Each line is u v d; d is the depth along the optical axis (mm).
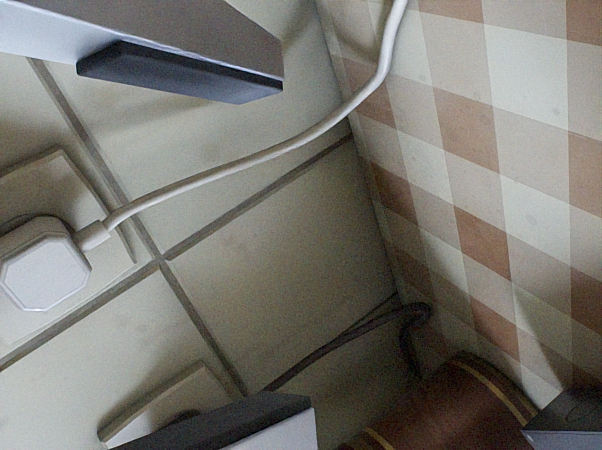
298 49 326
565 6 187
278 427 89
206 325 372
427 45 256
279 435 89
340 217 395
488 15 217
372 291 445
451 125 275
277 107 334
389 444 364
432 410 373
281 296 396
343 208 394
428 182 322
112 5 71
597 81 193
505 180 264
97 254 301
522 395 369
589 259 247
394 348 491
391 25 260
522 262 290
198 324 369
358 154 381
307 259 395
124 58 75
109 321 331
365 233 415
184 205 327
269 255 375
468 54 238
